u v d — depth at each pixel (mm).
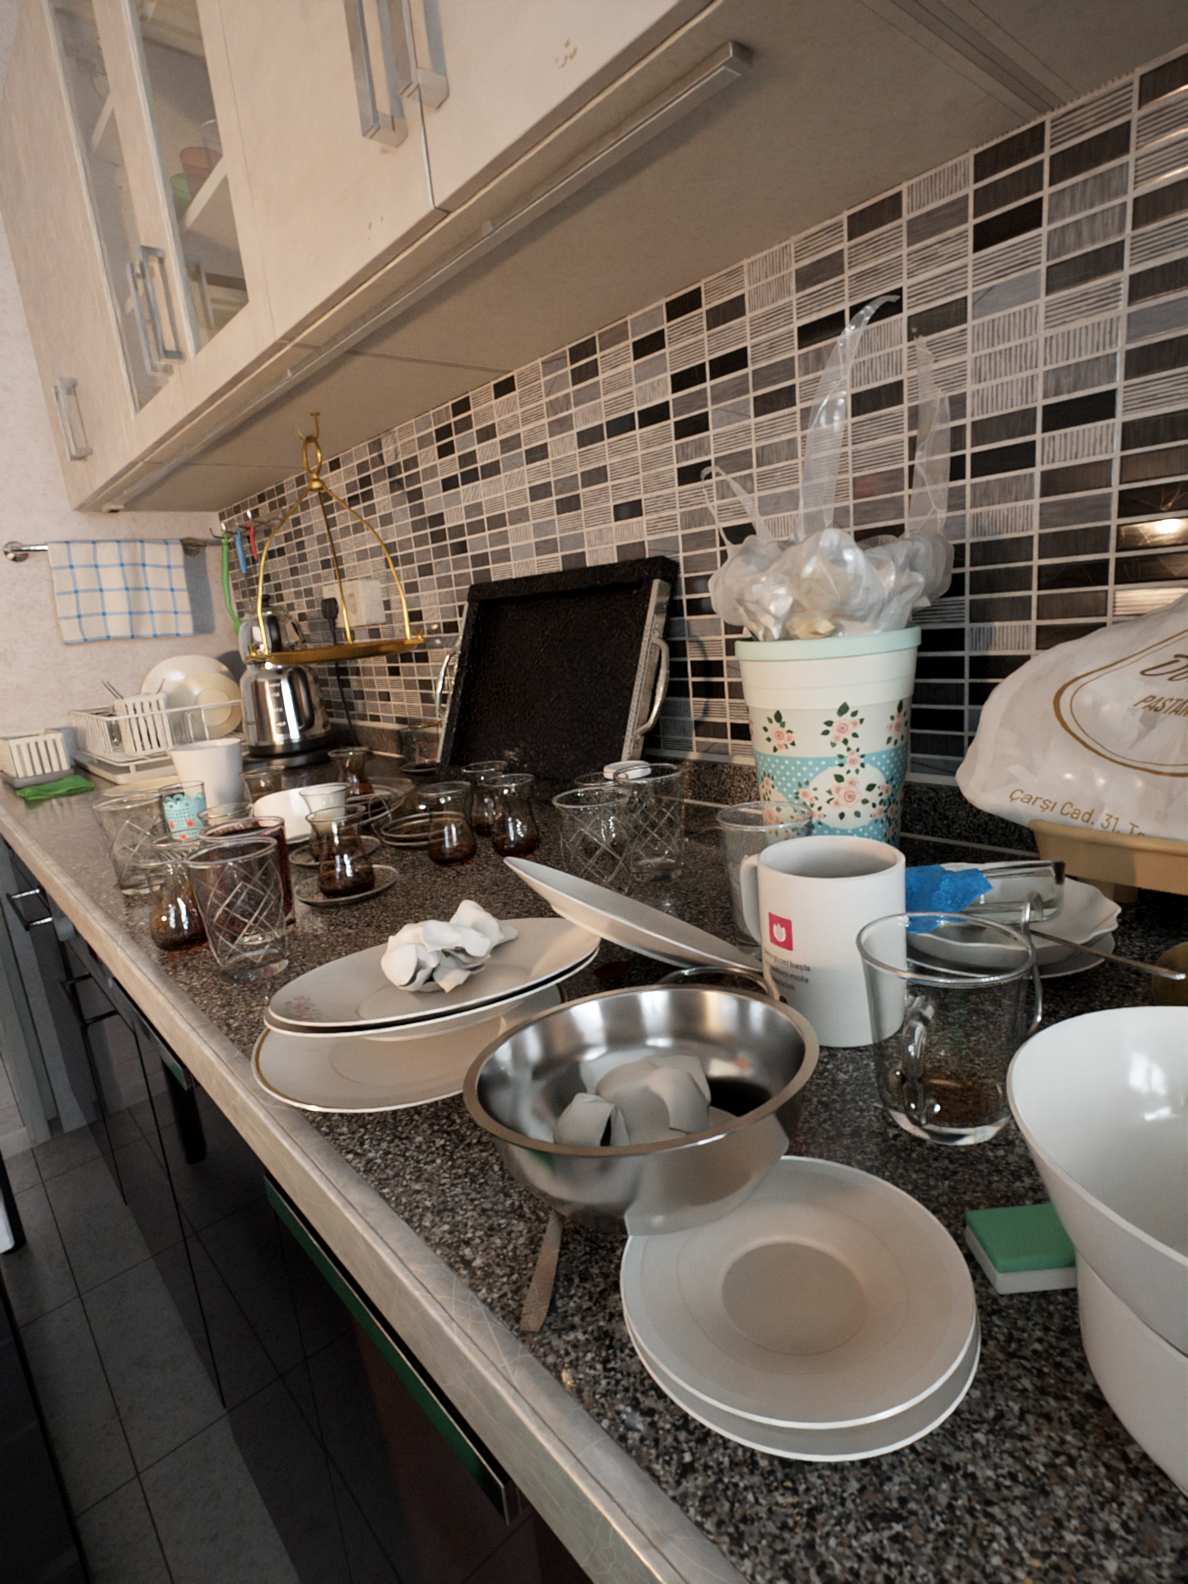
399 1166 394
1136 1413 220
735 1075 387
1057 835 553
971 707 754
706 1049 402
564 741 1081
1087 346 627
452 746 1247
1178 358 588
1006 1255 291
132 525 1985
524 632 1185
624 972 568
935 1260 284
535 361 1091
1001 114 610
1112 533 642
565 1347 289
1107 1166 262
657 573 958
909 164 670
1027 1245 295
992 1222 306
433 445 1312
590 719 1049
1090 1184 255
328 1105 421
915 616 775
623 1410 265
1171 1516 222
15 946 1918
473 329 949
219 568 2124
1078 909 543
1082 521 655
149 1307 1469
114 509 1826
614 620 1042
